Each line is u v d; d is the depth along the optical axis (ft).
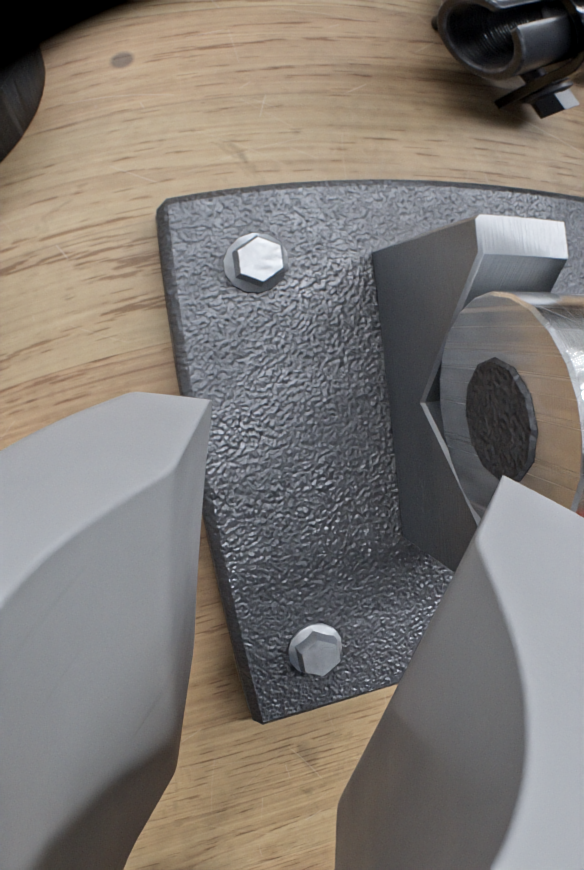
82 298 0.454
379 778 0.287
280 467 0.549
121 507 0.170
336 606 0.632
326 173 0.476
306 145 0.454
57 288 0.440
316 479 0.567
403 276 0.445
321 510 0.582
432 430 0.489
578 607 0.193
